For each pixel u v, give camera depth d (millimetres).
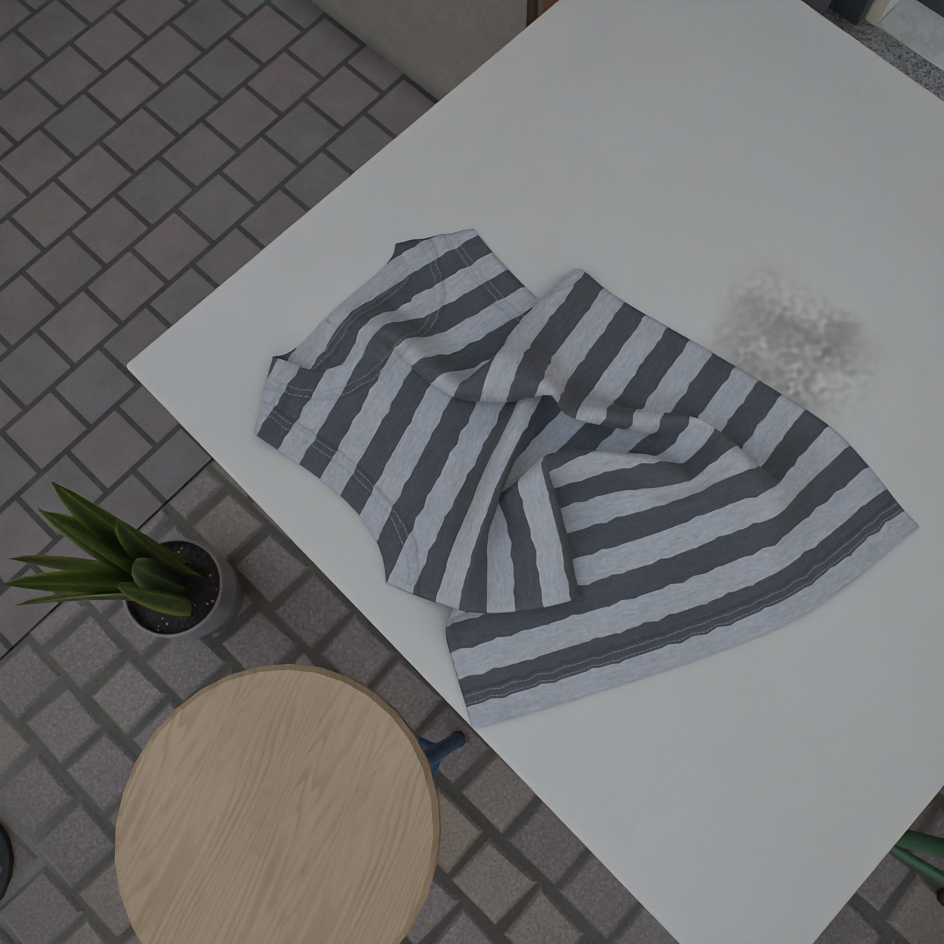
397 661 1256
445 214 609
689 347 574
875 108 624
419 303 588
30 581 885
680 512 543
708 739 508
